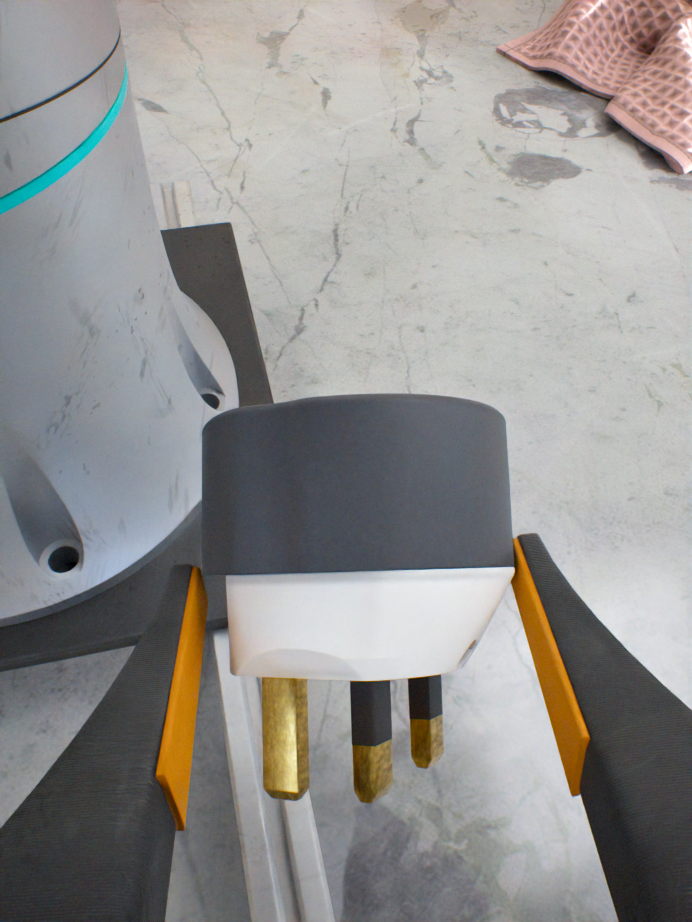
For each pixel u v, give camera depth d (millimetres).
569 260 375
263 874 198
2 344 176
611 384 329
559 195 406
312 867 200
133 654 118
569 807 230
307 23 506
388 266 368
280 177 406
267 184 402
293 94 454
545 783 233
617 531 287
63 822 95
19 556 220
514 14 524
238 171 408
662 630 264
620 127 447
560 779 234
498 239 383
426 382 326
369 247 376
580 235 387
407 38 499
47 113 153
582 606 119
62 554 237
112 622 231
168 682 113
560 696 109
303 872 199
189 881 215
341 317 347
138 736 105
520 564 129
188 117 436
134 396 220
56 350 188
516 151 428
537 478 299
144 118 434
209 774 232
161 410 234
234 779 212
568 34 470
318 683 249
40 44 144
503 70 480
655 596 271
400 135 433
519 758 238
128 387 216
